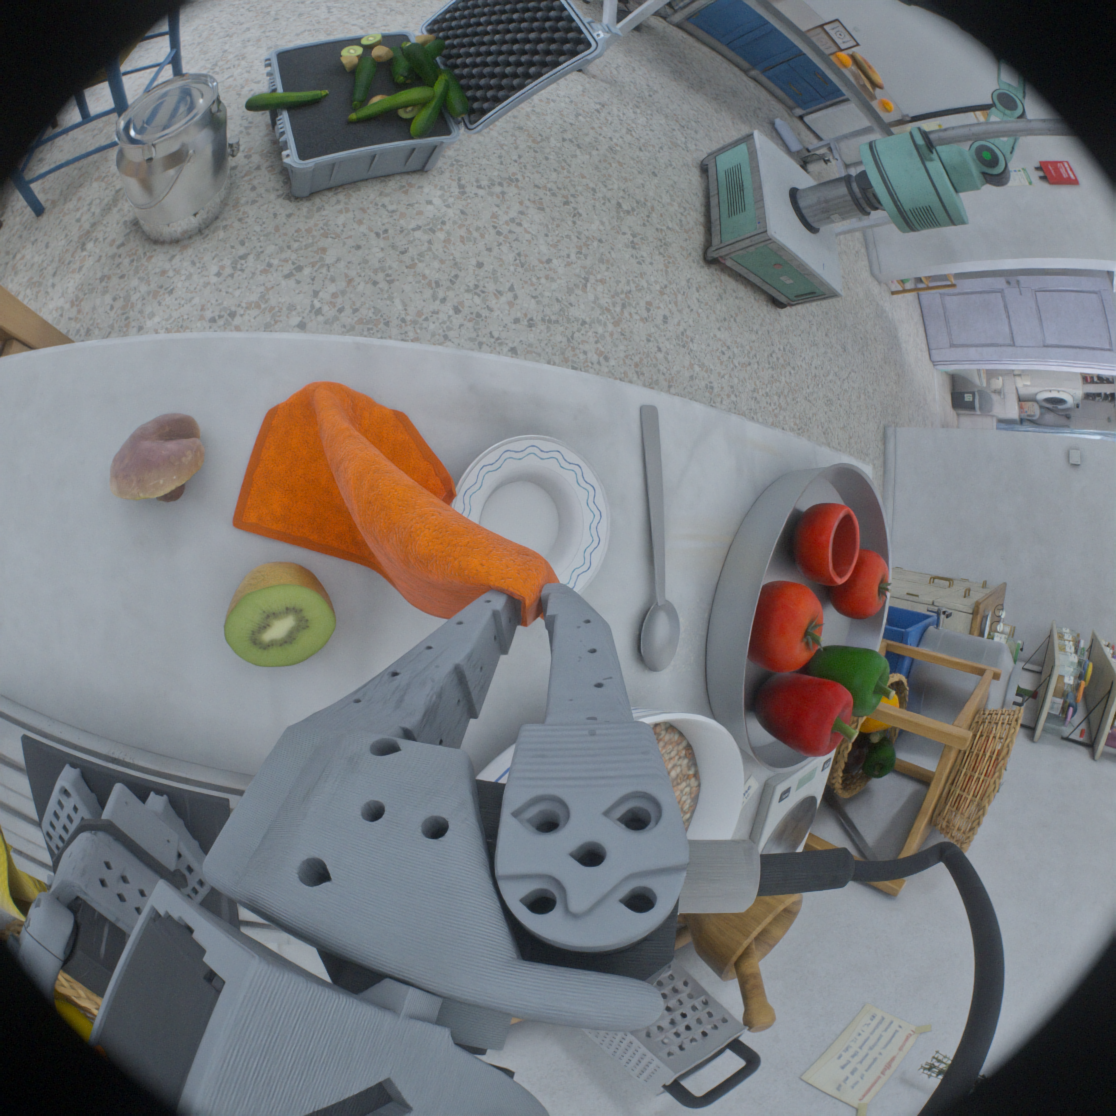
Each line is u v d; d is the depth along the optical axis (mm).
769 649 363
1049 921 238
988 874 429
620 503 327
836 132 1654
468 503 250
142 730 182
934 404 2888
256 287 760
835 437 1925
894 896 469
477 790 58
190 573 195
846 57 647
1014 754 781
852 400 2003
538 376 282
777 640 358
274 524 215
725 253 1279
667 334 1333
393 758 55
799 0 580
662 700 377
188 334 175
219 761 209
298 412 210
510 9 491
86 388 144
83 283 502
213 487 197
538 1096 238
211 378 186
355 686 251
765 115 1524
